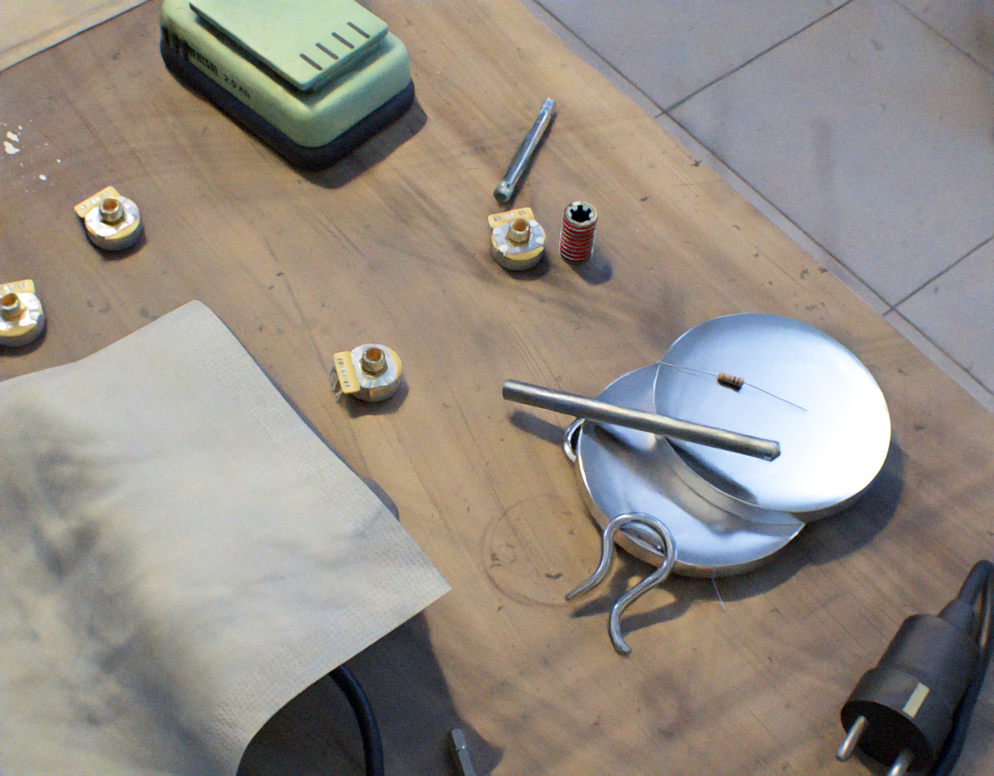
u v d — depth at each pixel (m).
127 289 0.682
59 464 0.565
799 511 0.607
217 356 0.586
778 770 0.569
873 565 0.619
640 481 0.619
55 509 0.567
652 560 0.605
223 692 0.509
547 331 0.679
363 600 0.528
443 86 0.761
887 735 0.556
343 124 0.714
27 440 0.574
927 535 0.628
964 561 0.622
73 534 0.560
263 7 0.721
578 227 0.680
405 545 0.540
